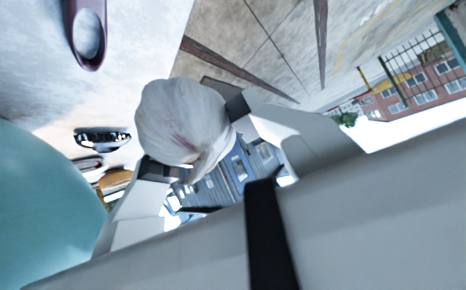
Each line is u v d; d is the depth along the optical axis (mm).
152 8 125
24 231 104
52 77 143
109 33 129
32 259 100
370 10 1487
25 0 92
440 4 2162
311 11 1134
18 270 93
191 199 4560
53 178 140
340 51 2190
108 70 161
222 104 50
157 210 64
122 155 435
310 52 1790
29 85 141
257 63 1502
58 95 164
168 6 129
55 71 139
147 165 58
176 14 138
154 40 152
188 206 4970
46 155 149
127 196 53
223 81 1543
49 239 113
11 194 107
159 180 64
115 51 146
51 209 124
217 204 3395
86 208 156
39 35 111
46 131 208
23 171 121
